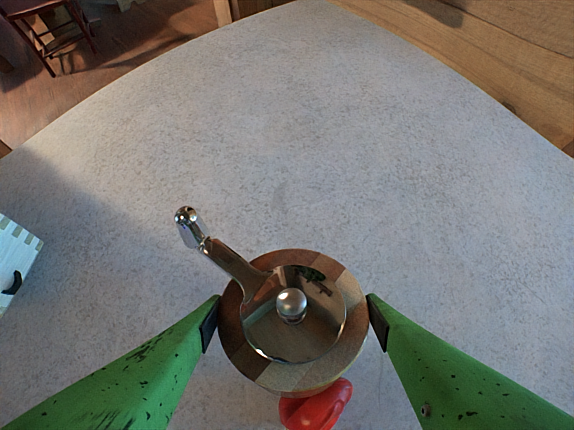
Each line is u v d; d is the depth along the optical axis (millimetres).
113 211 318
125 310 263
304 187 318
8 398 220
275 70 418
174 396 80
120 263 287
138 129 378
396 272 268
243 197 316
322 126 358
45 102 1675
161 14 2122
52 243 302
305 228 295
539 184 304
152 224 307
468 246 274
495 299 245
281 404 195
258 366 121
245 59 438
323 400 187
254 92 396
